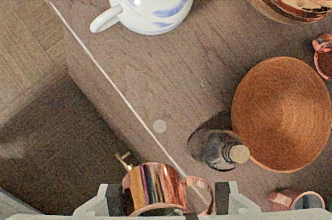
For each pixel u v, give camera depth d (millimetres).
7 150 1103
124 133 813
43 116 1133
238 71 418
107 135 1176
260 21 427
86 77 690
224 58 415
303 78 398
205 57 410
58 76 1147
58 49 1150
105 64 385
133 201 241
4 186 1096
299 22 381
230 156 314
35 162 1122
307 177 436
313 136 398
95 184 1162
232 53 418
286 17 373
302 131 409
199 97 407
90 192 1157
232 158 310
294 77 402
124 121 646
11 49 1115
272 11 373
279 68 395
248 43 423
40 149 1127
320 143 386
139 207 233
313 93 400
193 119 404
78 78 866
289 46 435
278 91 416
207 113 408
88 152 1161
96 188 1162
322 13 362
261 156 391
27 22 1129
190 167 402
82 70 667
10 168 1103
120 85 388
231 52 417
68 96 1152
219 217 203
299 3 348
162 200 234
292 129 415
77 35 379
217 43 414
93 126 1167
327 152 444
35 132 1125
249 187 417
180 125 401
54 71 1145
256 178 419
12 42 1117
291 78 405
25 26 1127
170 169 264
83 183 1154
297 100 414
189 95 404
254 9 426
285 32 435
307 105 409
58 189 1135
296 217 196
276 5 360
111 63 386
